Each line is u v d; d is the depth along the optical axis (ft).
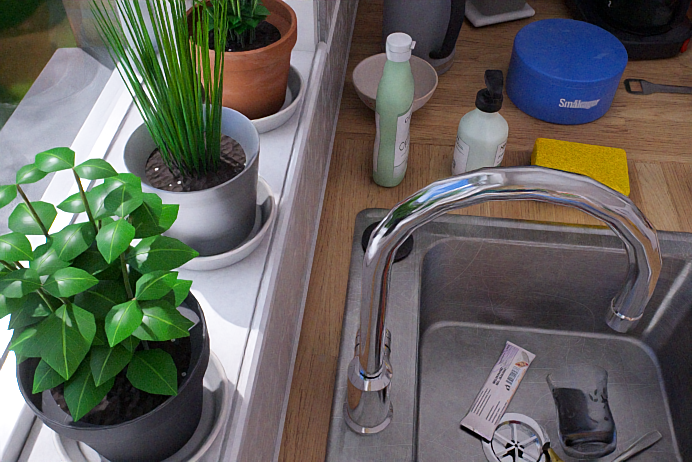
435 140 3.283
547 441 2.834
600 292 2.994
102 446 1.340
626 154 3.225
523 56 3.284
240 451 1.584
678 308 2.924
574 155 3.011
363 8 4.102
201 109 1.572
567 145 3.057
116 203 1.092
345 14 3.494
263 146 2.249
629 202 1.444
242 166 1.813
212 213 1.744
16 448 1.526
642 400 2.967
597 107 3.310
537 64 3.240
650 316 3.051
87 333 1.078
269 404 2.024
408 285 2.682
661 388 3.006
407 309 2.604
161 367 1.278
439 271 2.975
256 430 1.835
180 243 1.187
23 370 1.333
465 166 2.963
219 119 1.758
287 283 2.198
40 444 1.550
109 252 1.034
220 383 1.580
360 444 2.238
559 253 2.850
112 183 1.179
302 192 2.385
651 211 2.973
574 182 1.407
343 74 3.621
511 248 2.858
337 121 3.376
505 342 3.166
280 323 2.115
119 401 1.331
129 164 1.738
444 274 3.003
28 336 1.189
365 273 1.693
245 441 1.689
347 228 2.894
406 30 3.409
